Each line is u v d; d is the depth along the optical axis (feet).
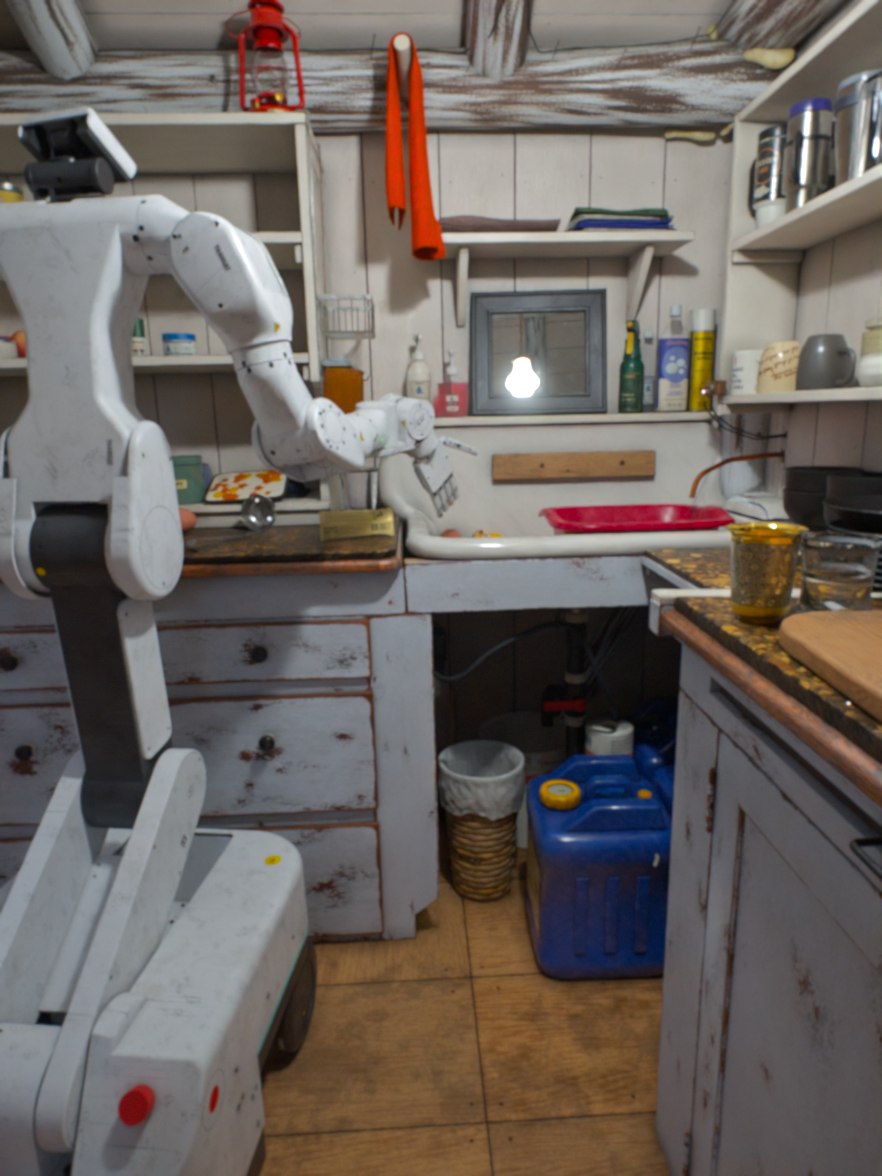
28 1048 3.090
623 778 5.150
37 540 3.456
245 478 5.993
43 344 3.390
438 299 6.322
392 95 5.139
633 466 6.253
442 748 7.288
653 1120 4.022
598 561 4.848
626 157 6.136
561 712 7.165
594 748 5.765
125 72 5.433
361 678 4.954
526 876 6.144
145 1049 3.068
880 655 2.200
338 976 5.097
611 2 5.507
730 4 5.559
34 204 3.375
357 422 4.107
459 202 6.155
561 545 4.808
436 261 6.251
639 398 6.284
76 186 3.418
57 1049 3.058
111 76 5.429
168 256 3.259
